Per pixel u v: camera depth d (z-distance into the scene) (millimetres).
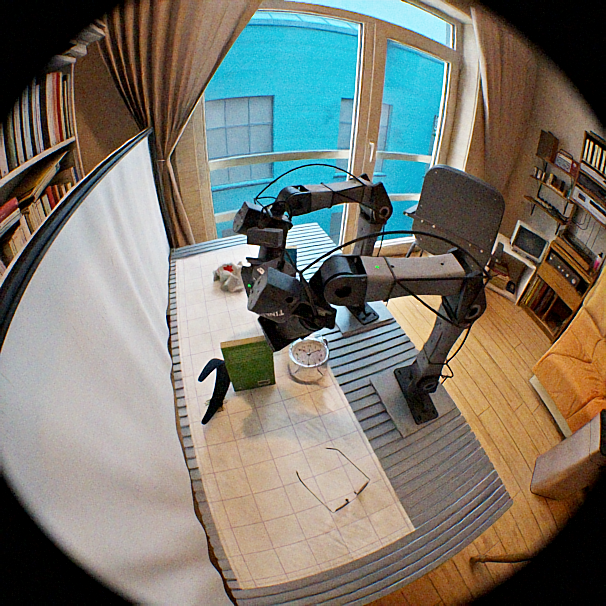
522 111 1432
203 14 630
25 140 293
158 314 783
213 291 1031
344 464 590
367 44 1136
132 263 597
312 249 1259
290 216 655
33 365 160
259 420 674
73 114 520
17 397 118
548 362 1228
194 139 1125
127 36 520
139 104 811
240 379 696
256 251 1234
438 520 449
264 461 591
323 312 456
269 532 453
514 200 2184
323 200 618
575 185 1183
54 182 592
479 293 399
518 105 1358
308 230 1388
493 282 2216
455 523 439
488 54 1015
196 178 1269
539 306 1843
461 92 1477
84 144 871
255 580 349
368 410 704
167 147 1028
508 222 2358
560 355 1193
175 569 228
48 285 213
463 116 1591
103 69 647
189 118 999
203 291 1029
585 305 1283
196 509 965
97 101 757
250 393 733
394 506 497
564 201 1558
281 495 527
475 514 437
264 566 382
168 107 882
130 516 220
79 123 779
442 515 458
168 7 502
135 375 457
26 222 377
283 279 423
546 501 769
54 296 225
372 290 401
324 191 610
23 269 141
